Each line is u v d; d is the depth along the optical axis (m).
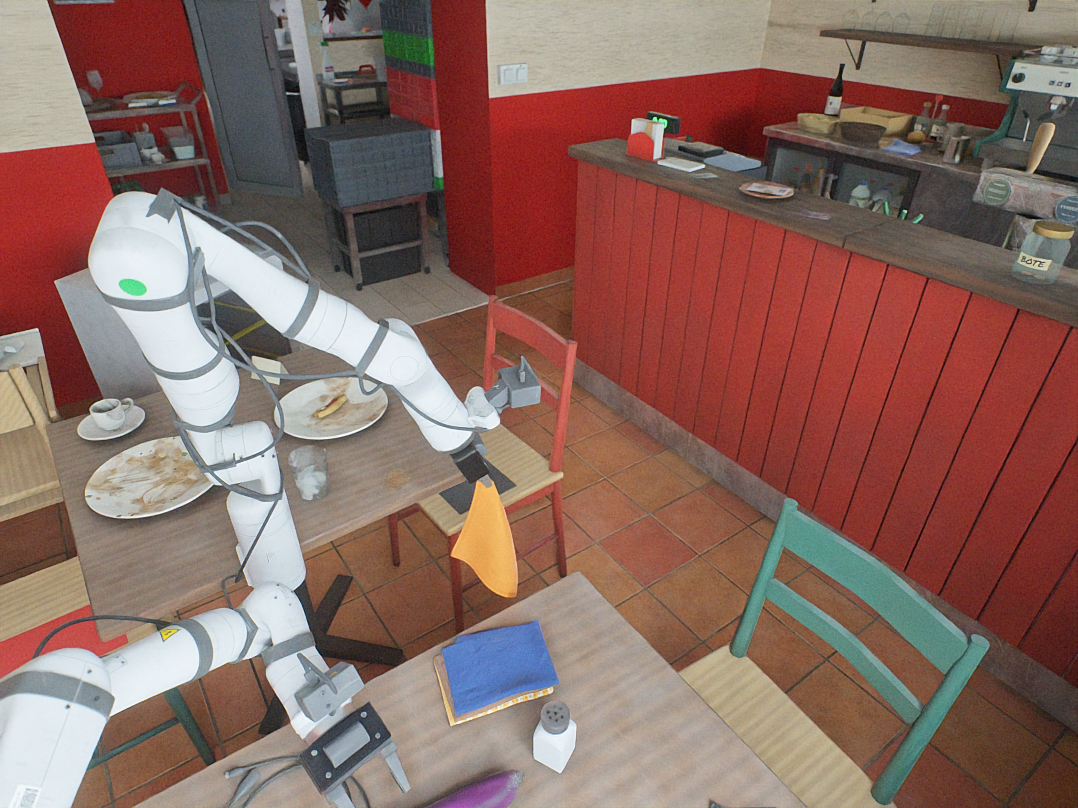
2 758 0.567
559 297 4.035
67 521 2.423
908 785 1.673
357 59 5.550
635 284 2.644
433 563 2.269
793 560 2.293
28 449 1.844
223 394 0.897
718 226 2.215
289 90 6.208
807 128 3.706
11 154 2.411
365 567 2.252
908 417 1.882
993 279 1.566
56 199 2.546
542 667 1.058
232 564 1.260
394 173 3.868
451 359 3.409
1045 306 1.481
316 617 2.025
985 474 1.757
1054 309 1.468
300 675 0.890
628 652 1.108
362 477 1.472
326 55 5.302
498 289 3.961
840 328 1.968
